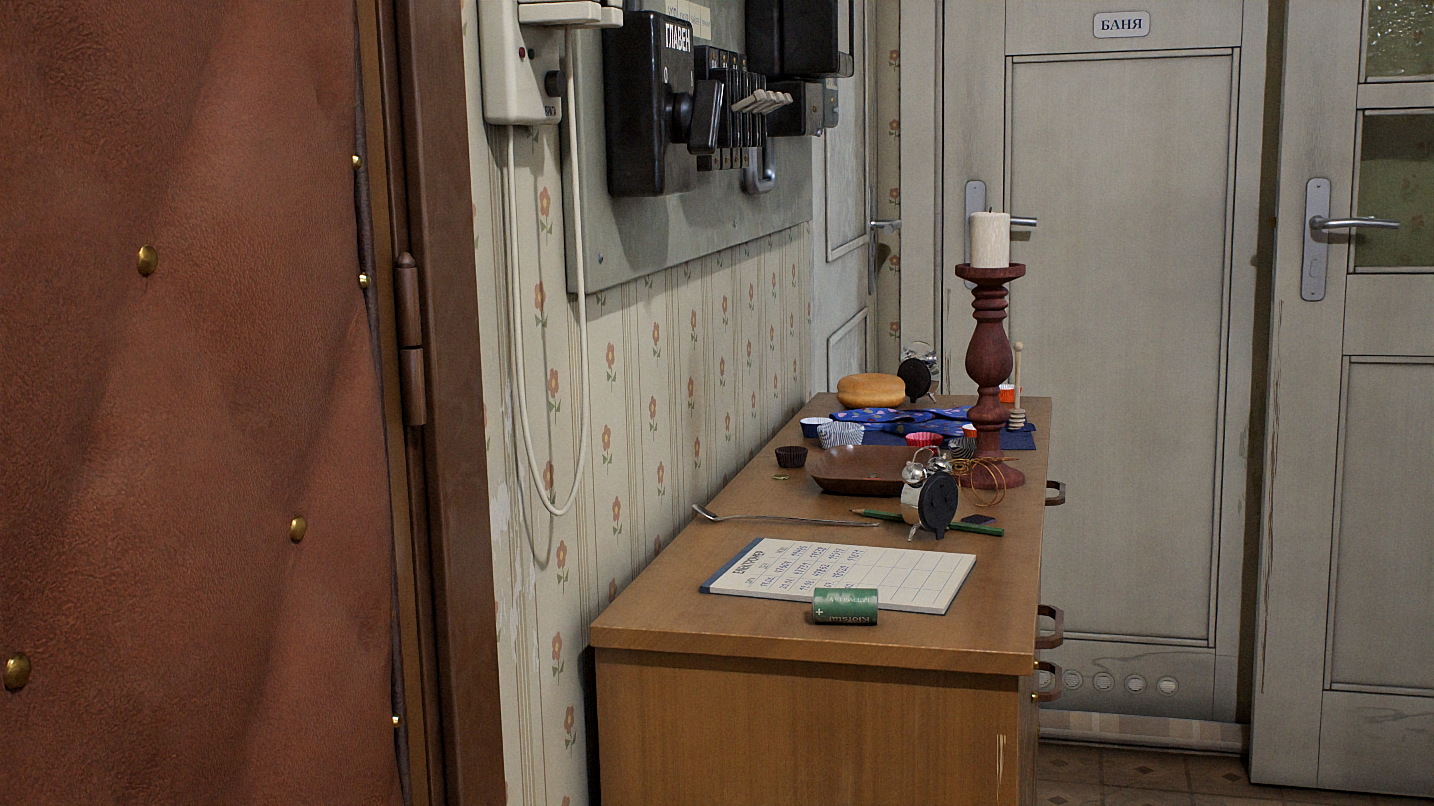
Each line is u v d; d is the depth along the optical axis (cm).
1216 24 252.4
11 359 46.9
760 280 170.2
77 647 51.5
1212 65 254.9
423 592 82.0
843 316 235.3
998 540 124.7
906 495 124.2
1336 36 231.3
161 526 55.1
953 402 190.1
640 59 104.0
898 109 268.8
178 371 56.8
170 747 56.4
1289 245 239.0
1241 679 273.0
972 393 275.6
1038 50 260.8
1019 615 105.1
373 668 73.5
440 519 81.8
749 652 102.6
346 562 70.8
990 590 111.1
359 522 71.3
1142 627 277.1
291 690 65.5
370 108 75.0
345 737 69.4
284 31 63.9
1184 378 266.3
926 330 274.0
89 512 52.0
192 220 57.6
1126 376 268.9
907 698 101.3
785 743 104.3
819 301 212.2
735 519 133.9
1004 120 265.1
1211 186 258.8
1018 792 103.3
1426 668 247.4
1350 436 243.4
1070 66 261.0
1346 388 241.4
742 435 162.4
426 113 78.2
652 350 126.4
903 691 101.2
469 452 84.8
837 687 102.4
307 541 67.9
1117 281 266.0
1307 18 231.8
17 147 47.3
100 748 53.0
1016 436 167.2
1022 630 101.9
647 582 115.3
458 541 83.6
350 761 69.8
